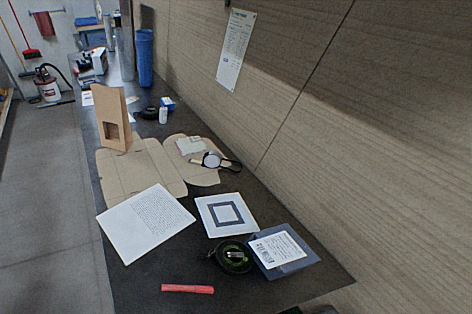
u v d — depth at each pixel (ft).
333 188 1.600
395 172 1.228
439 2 0.930
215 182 2.328
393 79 1.132
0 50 8.959
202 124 3.136
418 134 1.099
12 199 6.104
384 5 1.091
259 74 1.977
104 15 5.117
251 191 2.228
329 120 1.497
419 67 1.035
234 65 2.254
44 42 9.184
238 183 2.313
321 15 1.371
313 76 1.520
